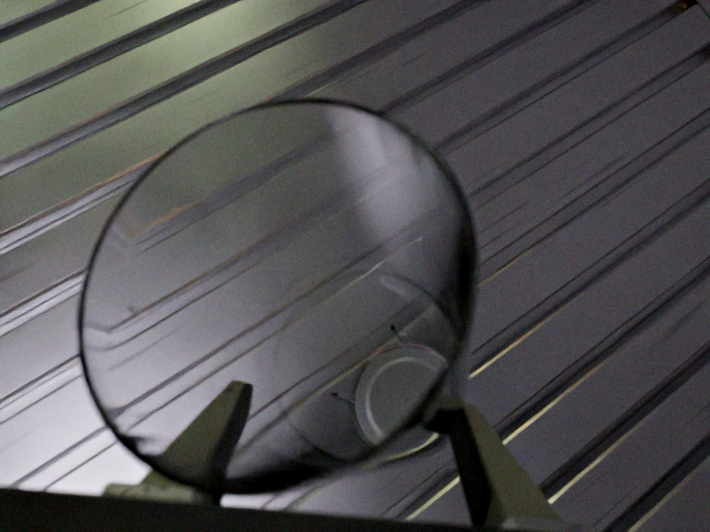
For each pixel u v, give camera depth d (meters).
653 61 0.316
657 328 0.274
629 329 0.284
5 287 0.236
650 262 0.283
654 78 0.314
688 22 0.327
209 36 0.280
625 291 0.276
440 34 0.300
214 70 0.286
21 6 0.270
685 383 0.270
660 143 0.316
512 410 0.253
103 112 0.263
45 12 0.274
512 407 0.253
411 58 0.294
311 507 0.231
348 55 0.289
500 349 0.268
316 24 0.304
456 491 0.241
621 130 0.301
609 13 0.320
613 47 0.329
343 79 0.285
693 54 0.326
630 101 0.321
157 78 0.270
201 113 0.269
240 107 0.273
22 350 0.231
